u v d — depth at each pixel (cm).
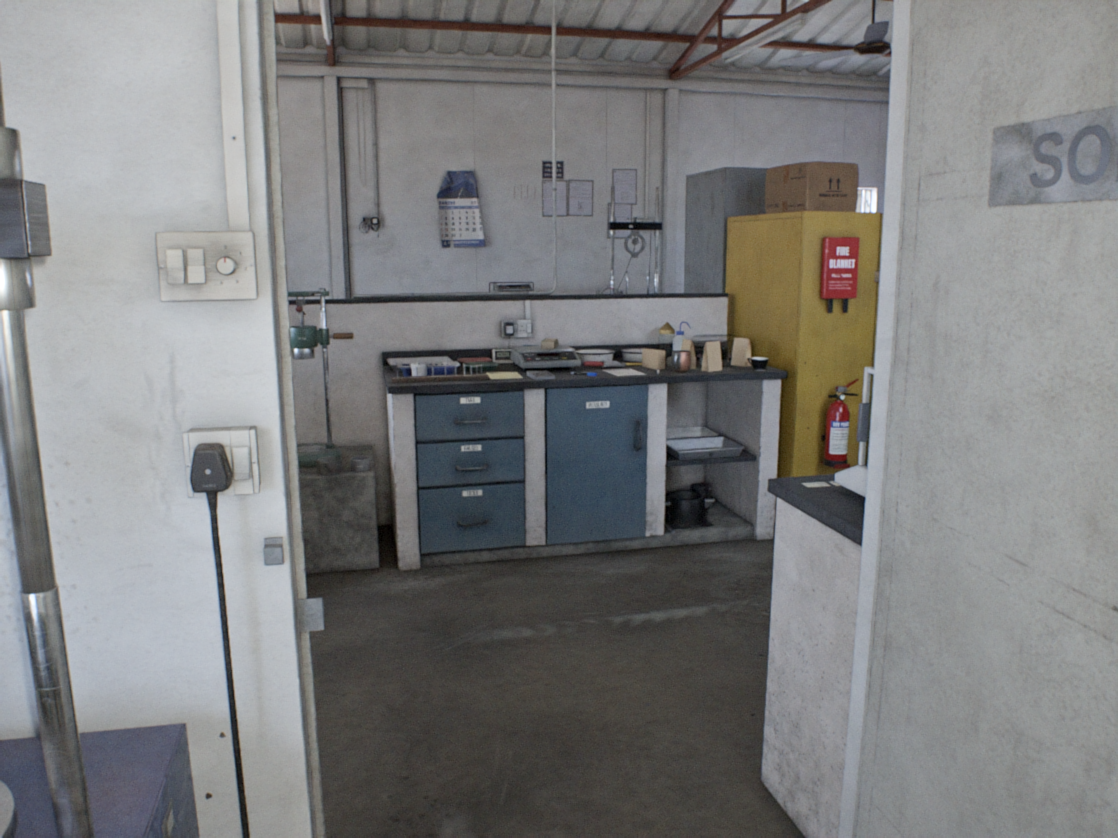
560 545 413.0
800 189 416.8
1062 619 102.9
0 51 102.8
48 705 80.8
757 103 800.9
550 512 403.8
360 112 723.4
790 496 210.7
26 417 76.3
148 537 117.8
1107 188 93.4
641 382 400.7
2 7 102.0
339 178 719.9
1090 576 98.3
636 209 793.4
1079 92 96.6
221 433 113.5
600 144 774.8
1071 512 101.0
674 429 472.3
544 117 759.0
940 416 125.6
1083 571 99.4
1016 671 111.2
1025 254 106.8
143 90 107.4
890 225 145.4
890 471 139.1
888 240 146.2
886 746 142.7
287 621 124.5
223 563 120.8
